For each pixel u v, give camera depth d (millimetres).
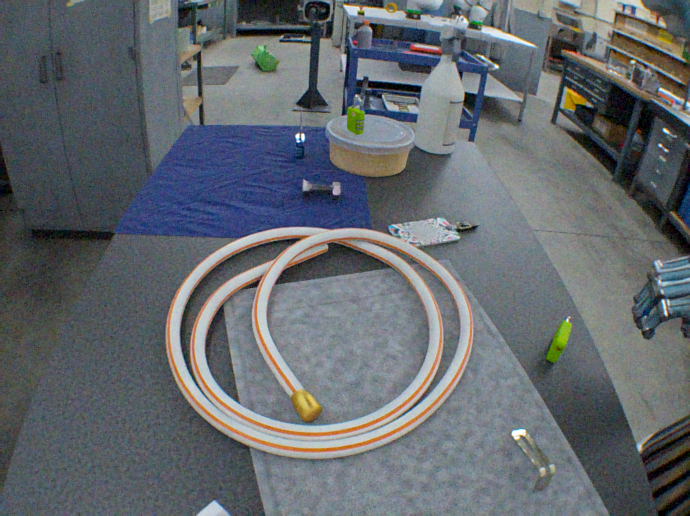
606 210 2626
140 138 1582
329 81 4422
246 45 6195
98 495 247
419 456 308
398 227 567
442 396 343
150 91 1534
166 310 421
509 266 523
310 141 783
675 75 2563
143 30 1331
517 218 622
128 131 1557
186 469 285
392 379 371
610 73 2958
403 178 691
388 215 596
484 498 275
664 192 2402
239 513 261
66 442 277
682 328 285
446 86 705
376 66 4275
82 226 1838
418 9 3362
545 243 2197
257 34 7235
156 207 574
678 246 2354
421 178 697
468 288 484
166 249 501
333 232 502
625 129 3252
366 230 512
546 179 2895
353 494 279
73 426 292
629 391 1370
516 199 2576
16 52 1242
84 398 318
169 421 318
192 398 325
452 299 461
